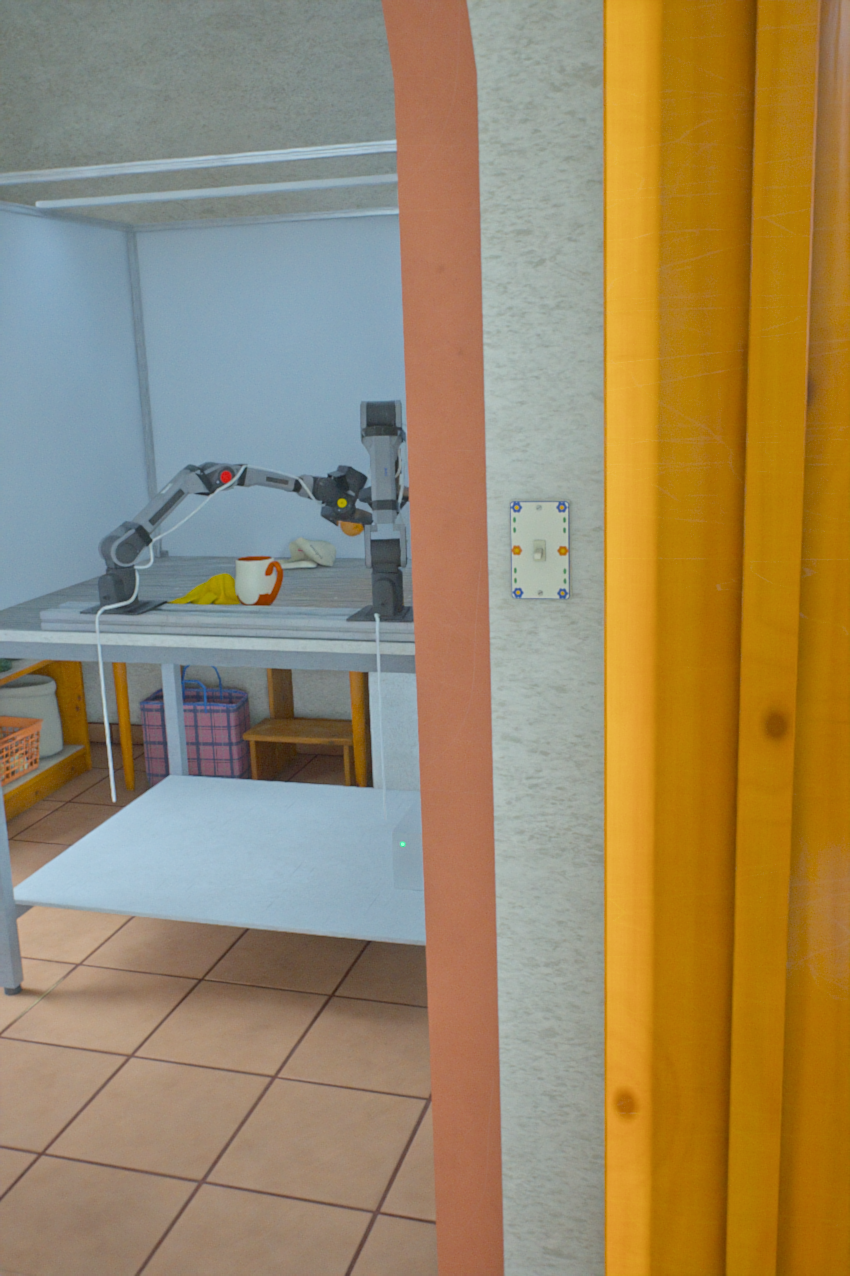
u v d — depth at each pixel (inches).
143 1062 102.50
